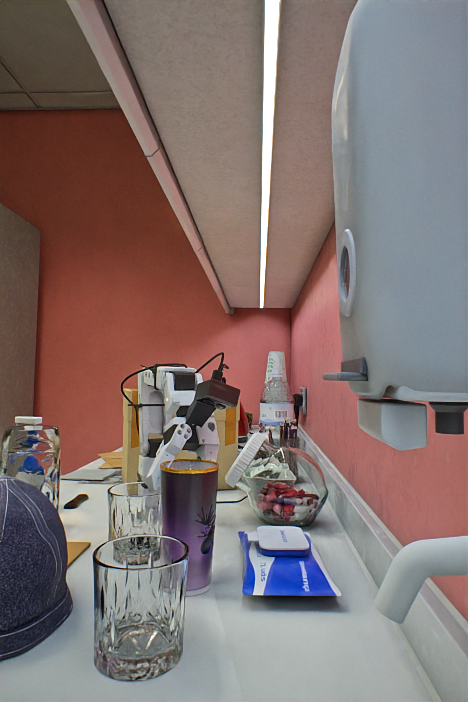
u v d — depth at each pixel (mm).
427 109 223
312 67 509
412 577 104
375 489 624
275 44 469
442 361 216
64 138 2481
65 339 2415
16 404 2154
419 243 220
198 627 451
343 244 272
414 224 221
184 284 2398
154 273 2410
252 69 514
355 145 243
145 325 2396
